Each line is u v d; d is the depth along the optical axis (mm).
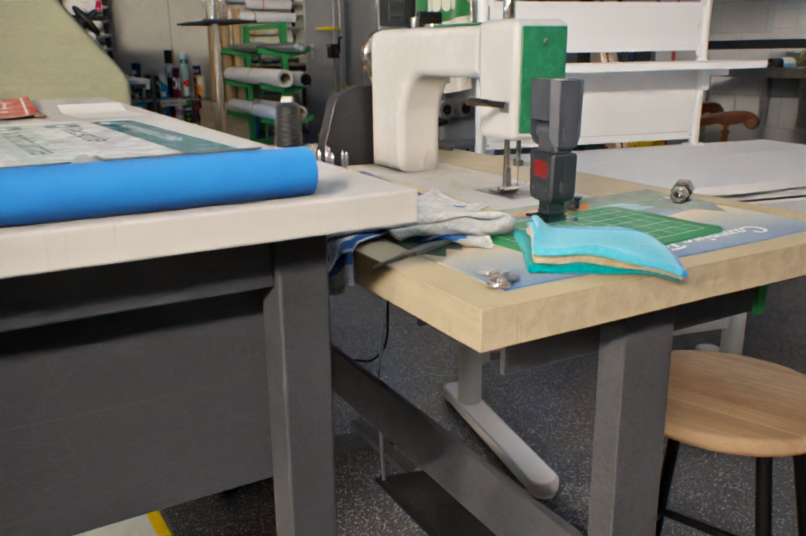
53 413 680
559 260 742
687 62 2053
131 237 546
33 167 525
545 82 921
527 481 1788
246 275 671
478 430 2045
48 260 522
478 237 848
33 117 1365
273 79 5935
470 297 686
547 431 2092
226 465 778
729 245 853
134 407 716
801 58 4122
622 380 871
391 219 650
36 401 671
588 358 2579
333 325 2909
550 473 1810
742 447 1042
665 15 2180
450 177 1327
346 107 1438
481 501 1185
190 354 731
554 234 799
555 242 770
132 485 733
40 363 665
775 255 842
